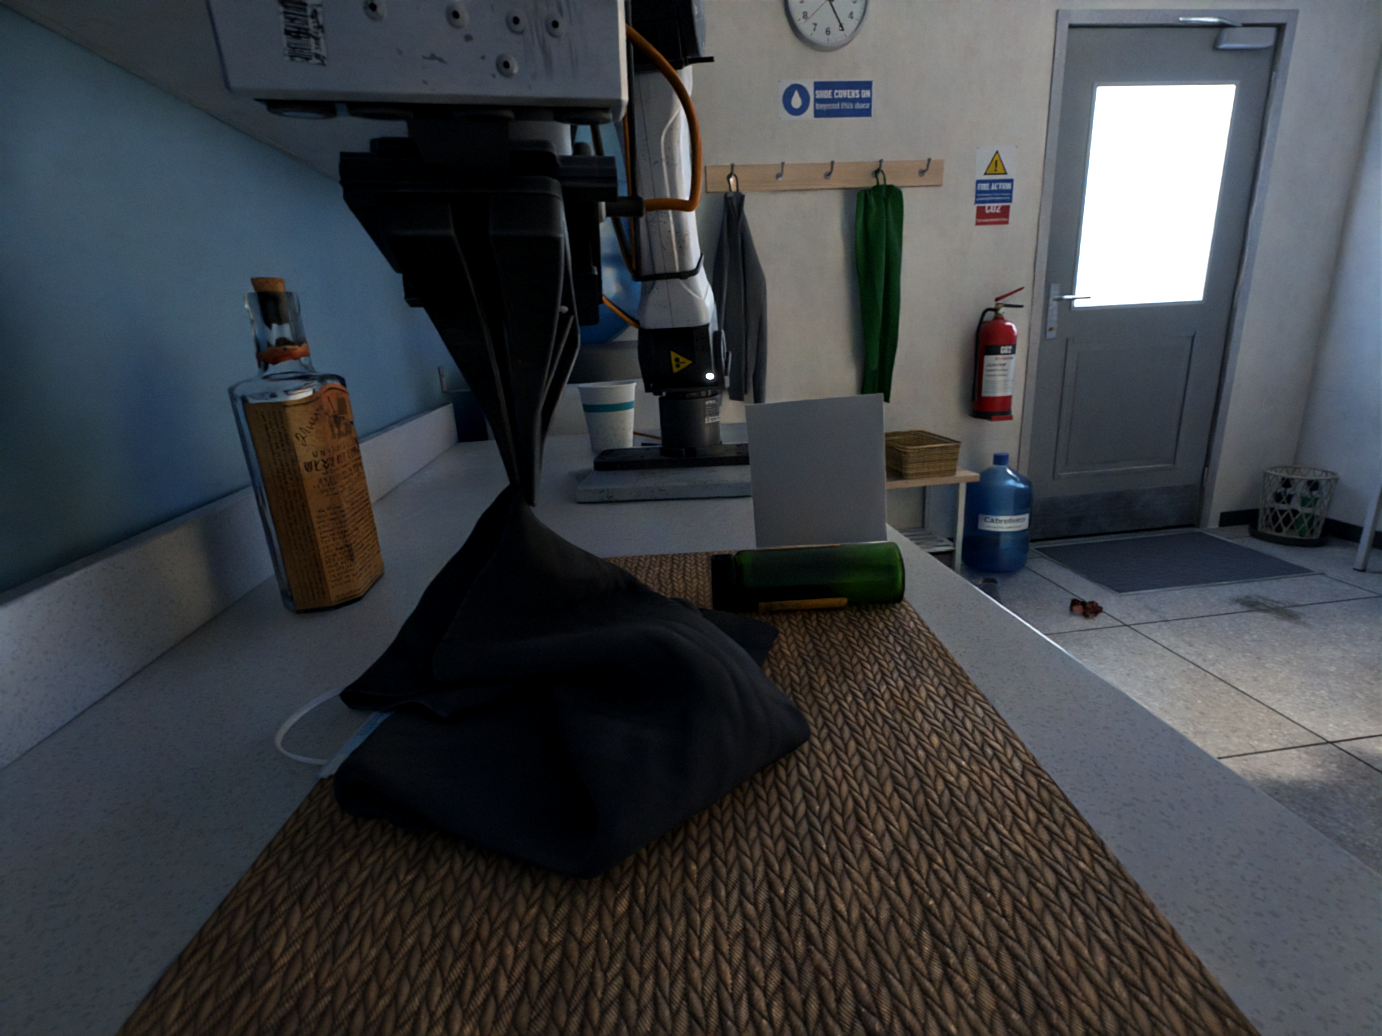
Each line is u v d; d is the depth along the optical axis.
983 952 0.159
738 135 2.380
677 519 0.538
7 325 0.306
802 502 0.448
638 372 1.128
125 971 0.169
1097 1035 0.140
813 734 0.246
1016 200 2.575
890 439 2.762
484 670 0.260
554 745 0.239
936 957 0.158
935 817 0.202
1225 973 0.154
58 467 0.326
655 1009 0.150
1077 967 0.154
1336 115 2.650
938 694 0.267
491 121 0.169
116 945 0.176
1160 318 2.813
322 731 0.269
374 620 0.374
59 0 0.317
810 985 0.153
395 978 0.160
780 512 0.452
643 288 0.580
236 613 0.394
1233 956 0.157
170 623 0.351
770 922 0.170
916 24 2.356
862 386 2.667
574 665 0.244
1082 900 0.171
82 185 0.357
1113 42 2.480
